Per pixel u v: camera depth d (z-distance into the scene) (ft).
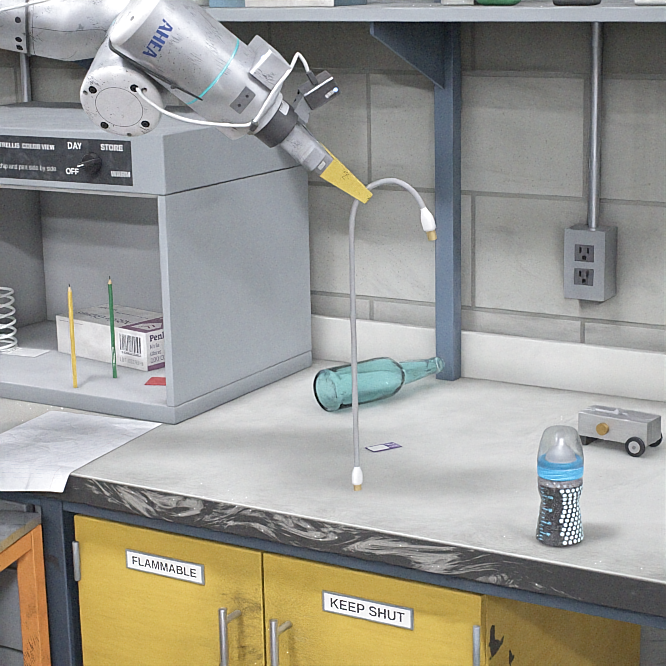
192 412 8.239
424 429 7.962
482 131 8.706
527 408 8.300
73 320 9.170
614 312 8.531
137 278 9.741
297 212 8.953
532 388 8.688
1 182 8.373
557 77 8.417
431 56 8.345
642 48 8.147
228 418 8.225
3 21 6.262
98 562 7.544
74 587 7.732
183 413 8.169
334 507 6.839
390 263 9.178
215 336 8.355
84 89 6.031
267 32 9.277
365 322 9.204
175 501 7.068
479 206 8.811
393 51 8.004
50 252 10.058
